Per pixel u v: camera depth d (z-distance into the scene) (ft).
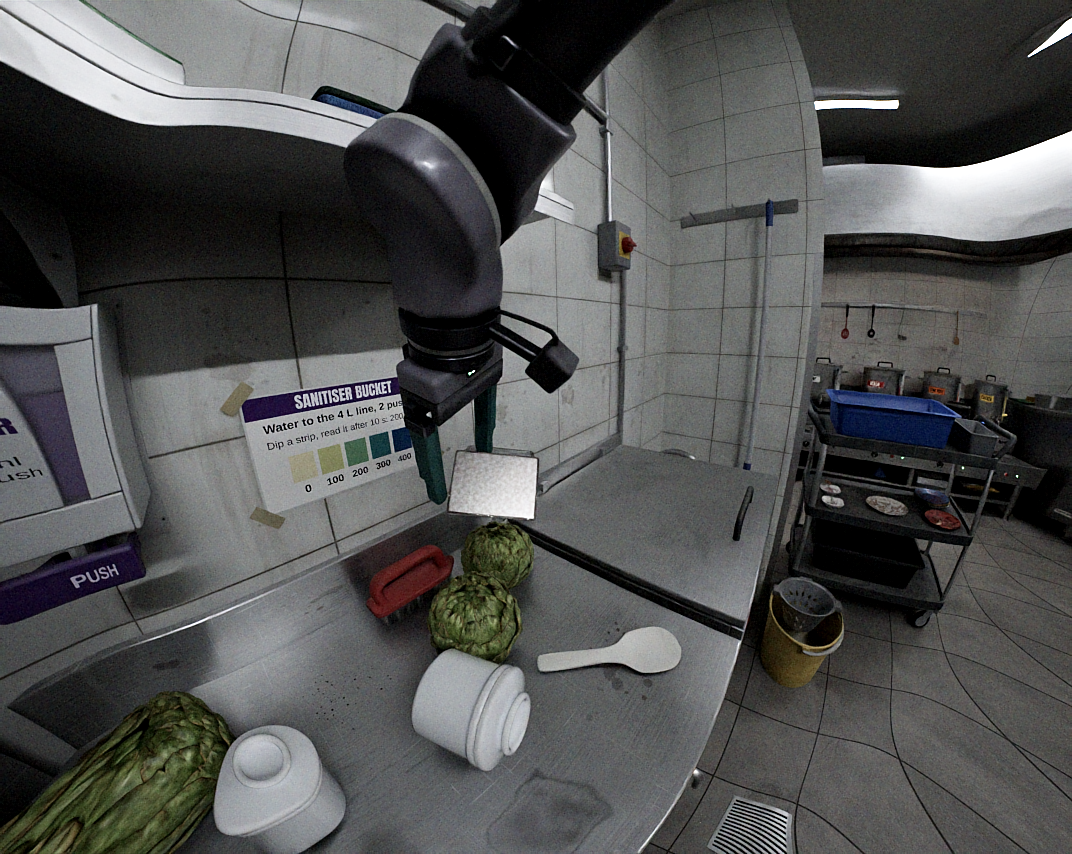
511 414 2.488
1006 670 2.449
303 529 1.461
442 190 0.426
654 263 4.235
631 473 3.077
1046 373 5.024
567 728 1.051
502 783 0.866
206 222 1.018
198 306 1.056
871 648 3.433
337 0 1.064
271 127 0.597
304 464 1.433
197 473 1.115
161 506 1.000
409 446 1.851
